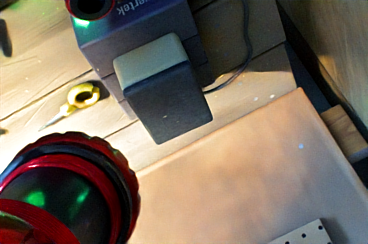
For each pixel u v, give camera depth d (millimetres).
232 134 789
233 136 786
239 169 755
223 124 801
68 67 580
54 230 80
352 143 722
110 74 515
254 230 699
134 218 140
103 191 122
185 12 478
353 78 649
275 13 628
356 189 675
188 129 544
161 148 795
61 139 137
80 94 625
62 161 122
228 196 740
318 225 649
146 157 802
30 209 82
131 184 139
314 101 979
